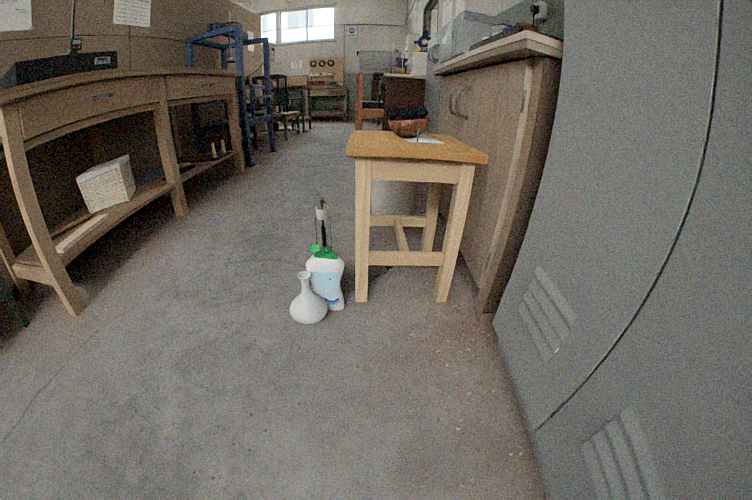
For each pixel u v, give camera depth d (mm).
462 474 398
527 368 443
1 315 526
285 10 4946
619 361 230
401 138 677
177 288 830
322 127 4867
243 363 606
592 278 299
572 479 246
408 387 570
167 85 1005
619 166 238
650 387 171
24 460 192
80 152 1018
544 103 412
